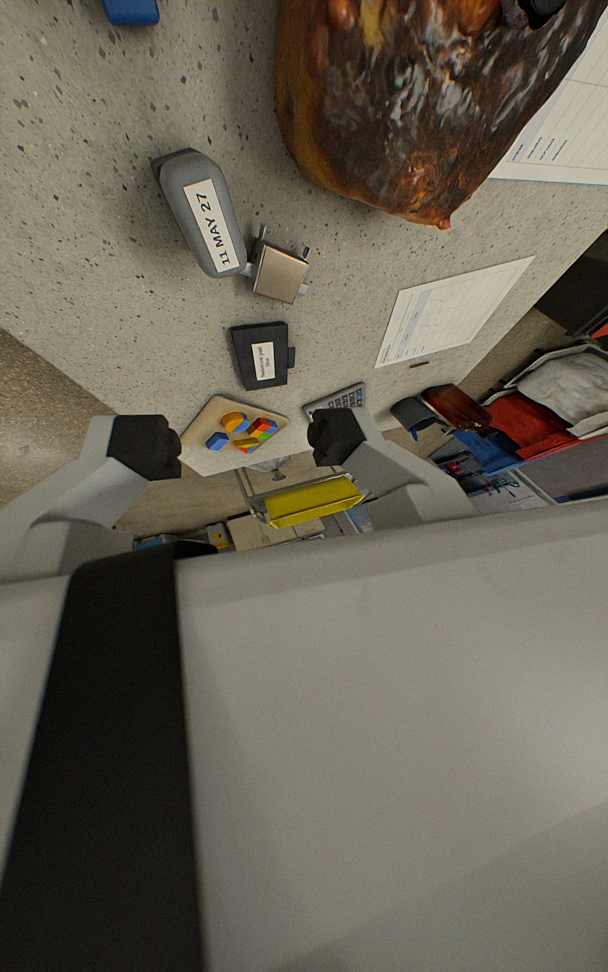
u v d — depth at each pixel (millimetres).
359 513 7177
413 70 118
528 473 2519
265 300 273
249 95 151
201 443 495
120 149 156
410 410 575
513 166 221
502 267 319
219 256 168
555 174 237
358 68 117
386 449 56
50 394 941
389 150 142
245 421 434
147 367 311
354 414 62
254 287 236
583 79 183
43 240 183
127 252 203
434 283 313
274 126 165
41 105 136
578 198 265
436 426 2646
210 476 2167
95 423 50
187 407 403
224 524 4258
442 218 194
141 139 155
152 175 169
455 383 595
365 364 429
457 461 4482
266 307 281
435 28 110
